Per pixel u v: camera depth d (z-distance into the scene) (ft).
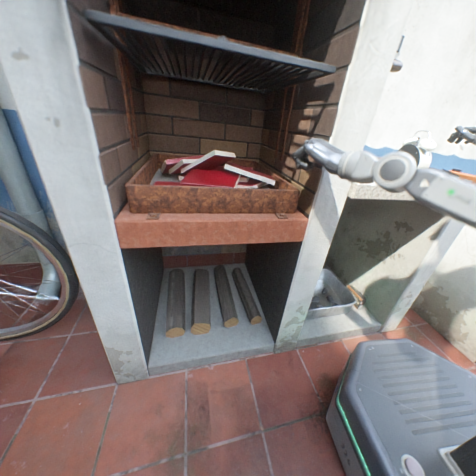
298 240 2.137
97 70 1.383
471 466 1.490
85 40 1.217
